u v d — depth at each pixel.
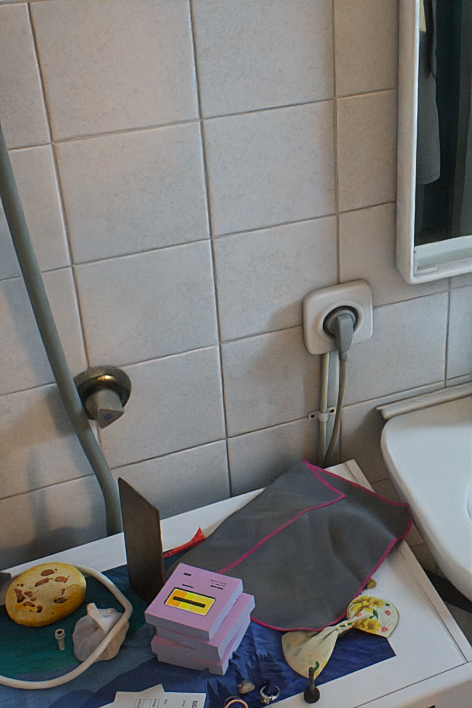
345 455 1.810
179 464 1.691
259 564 1.605
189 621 1.458
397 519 1.687
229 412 1.679
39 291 1.416
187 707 1.450
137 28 1.351
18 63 1.320
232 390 1.661
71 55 1.337
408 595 1.588
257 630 1.536
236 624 1.484
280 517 1.653
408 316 1.720
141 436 1.640
